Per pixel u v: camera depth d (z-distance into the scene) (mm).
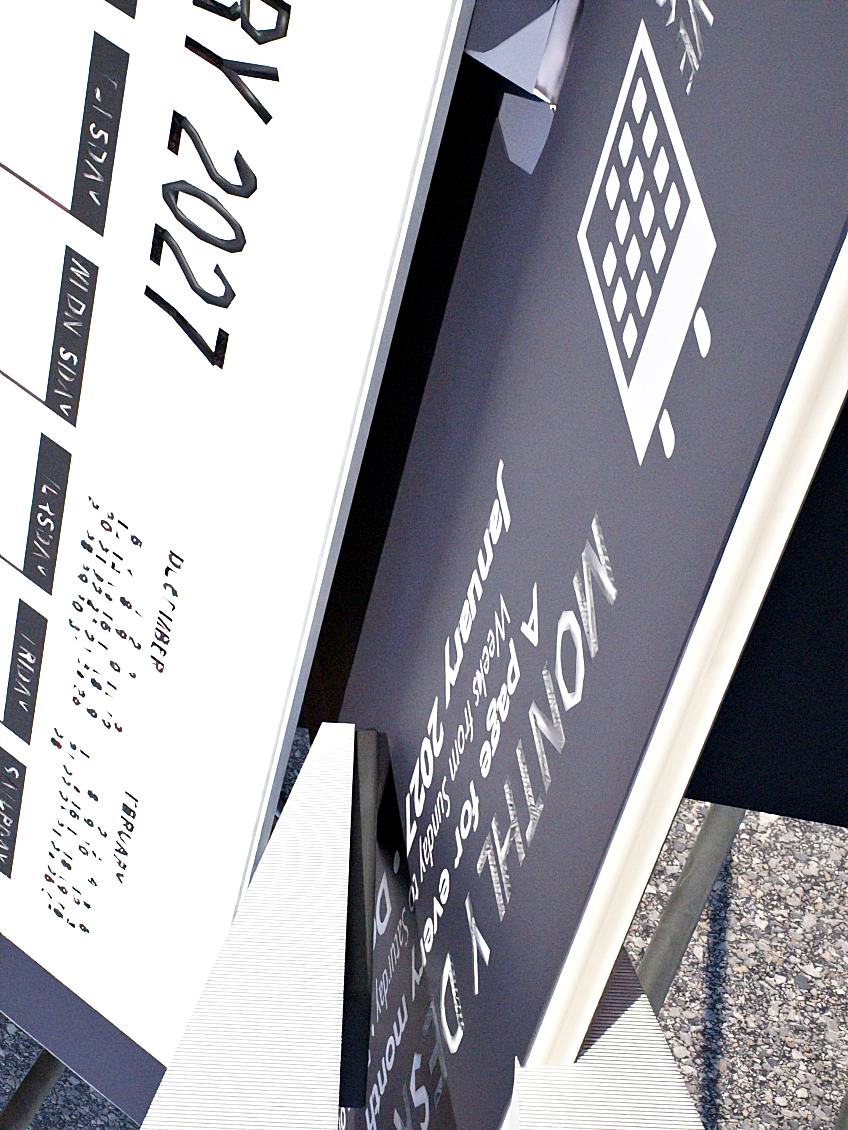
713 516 143
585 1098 173
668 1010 1753
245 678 222
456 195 199
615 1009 182
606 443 162
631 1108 172
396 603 213
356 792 206
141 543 222
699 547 145
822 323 132
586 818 163
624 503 158
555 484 172
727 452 142
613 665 159
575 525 167
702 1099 1790
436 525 202
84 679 237
